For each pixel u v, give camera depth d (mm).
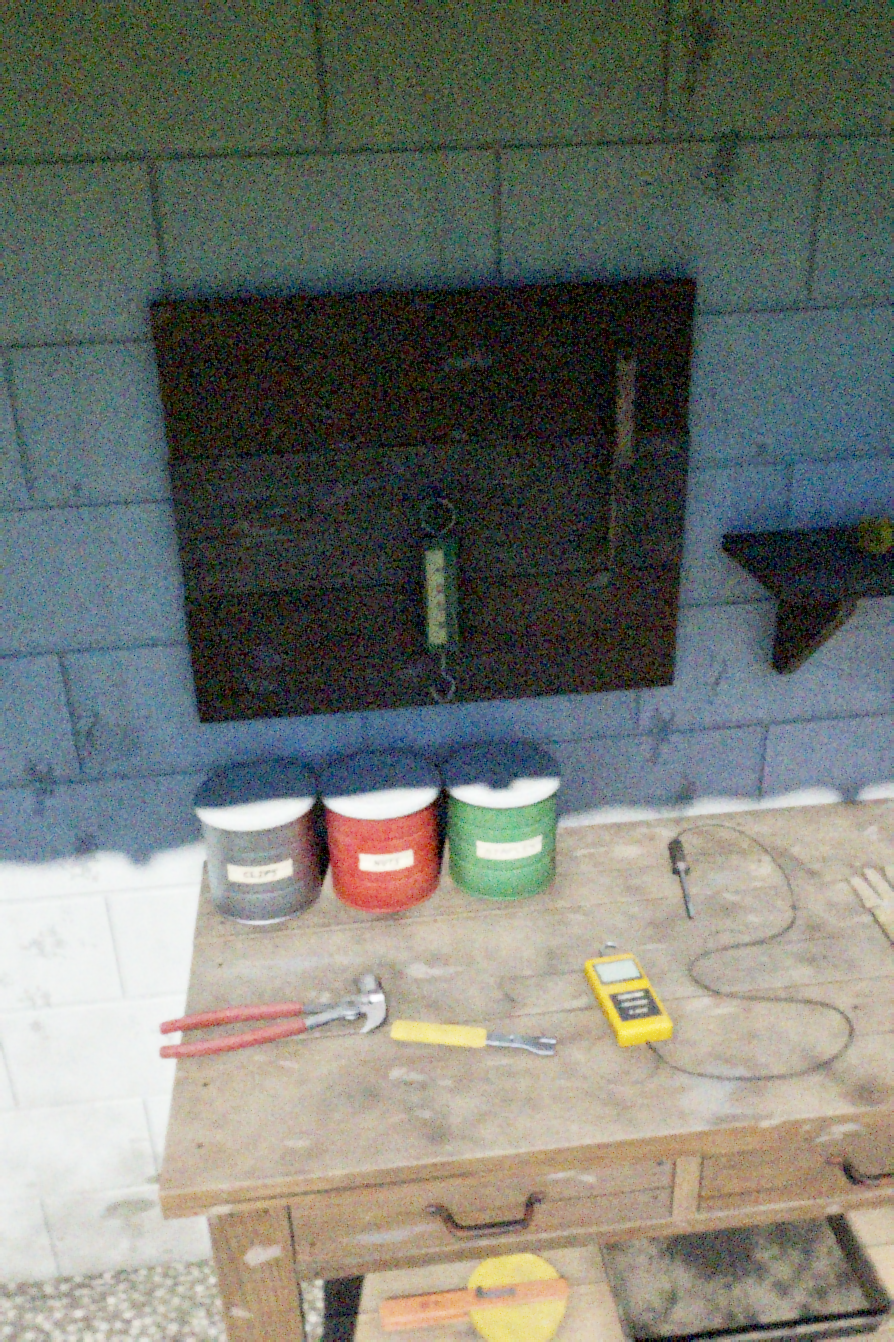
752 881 1569
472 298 1363
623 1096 1218
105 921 1690
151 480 1429
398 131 1298
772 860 1614
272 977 1414
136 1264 1990
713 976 1390
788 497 1545
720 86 1319
